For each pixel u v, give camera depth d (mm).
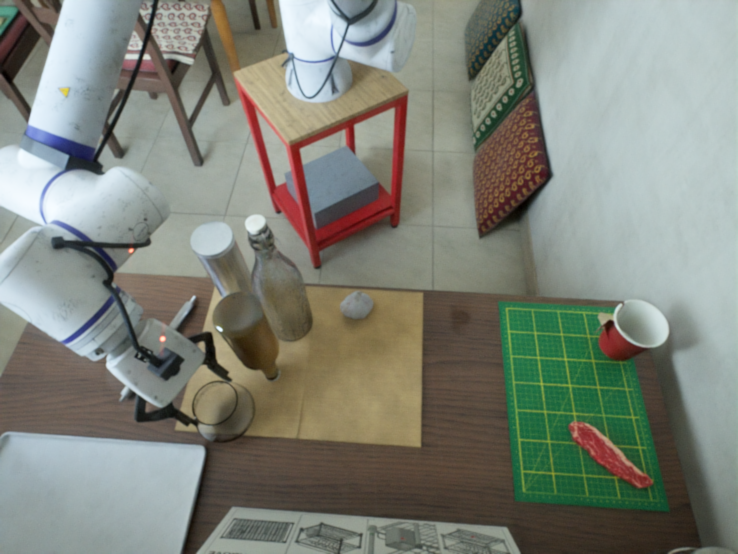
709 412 766
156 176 2102
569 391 814
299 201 1493
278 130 1293
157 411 693
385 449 767
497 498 728
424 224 1955
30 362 848
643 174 1013
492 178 1822
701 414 785
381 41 1090
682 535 701
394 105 1393
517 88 1882
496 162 1829
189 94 2400
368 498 728
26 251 542
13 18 1947
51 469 749
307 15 1151
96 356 613
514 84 1894
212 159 2156
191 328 882
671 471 748
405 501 726
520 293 1780
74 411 801
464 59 2548
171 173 2111
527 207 1885
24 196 633
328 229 1755
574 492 729
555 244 1538
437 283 1804
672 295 885
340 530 653
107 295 605
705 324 788
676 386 857
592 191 1271
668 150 924
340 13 951
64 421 792
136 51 1810
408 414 792
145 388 652
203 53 2584
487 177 1862
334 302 906
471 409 801
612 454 749
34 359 851
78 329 583
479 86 2172
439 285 1799
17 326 1713
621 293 1080
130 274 946
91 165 676
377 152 2177
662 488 732
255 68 1431
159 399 664
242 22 2741
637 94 1058
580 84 1399
